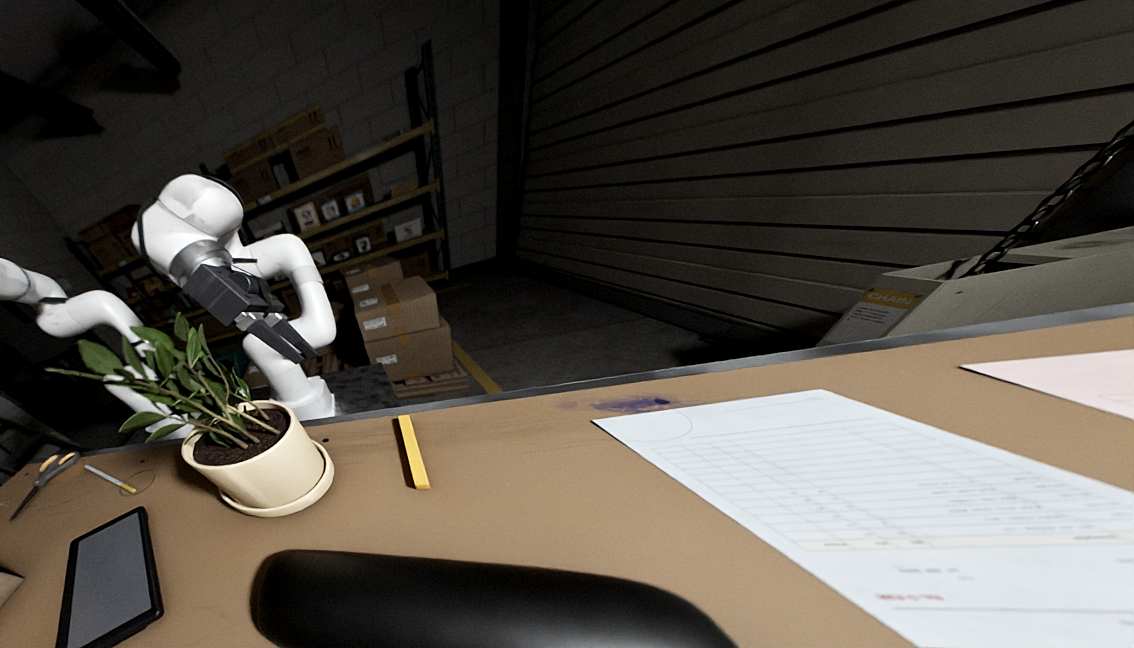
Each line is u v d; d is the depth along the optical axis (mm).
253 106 2590
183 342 4121
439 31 2169
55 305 593
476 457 316
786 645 157
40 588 369
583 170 1732
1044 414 198
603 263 1763
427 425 379
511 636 169
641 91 1329
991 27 649
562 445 294
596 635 160
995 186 689
